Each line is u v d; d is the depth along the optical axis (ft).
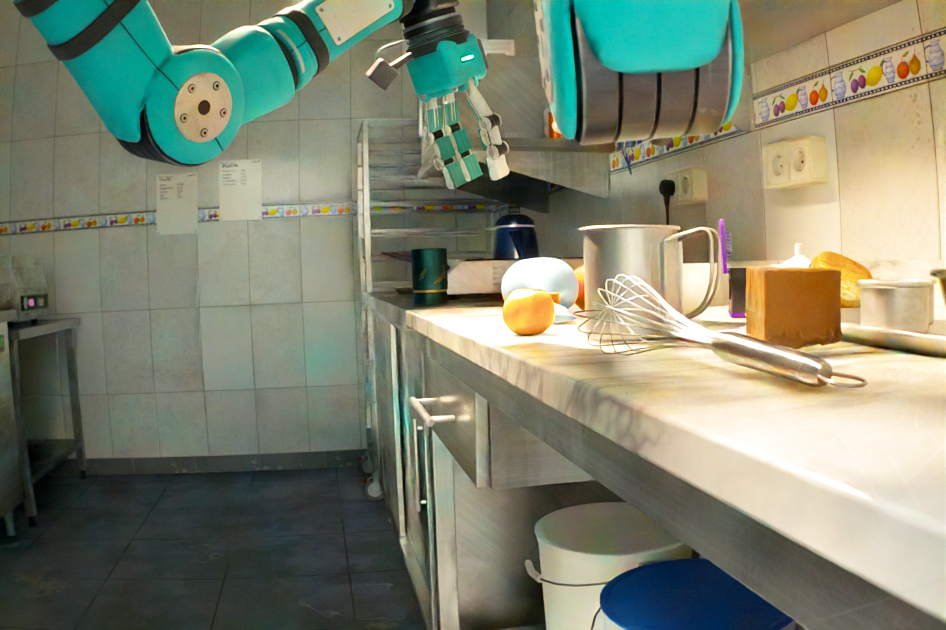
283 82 2.026
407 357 6.660
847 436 1.005
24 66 10.946
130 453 11.768
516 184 9.585
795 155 4.278
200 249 11.809
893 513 0.688
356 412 12.469
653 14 0.898
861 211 3.858
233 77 1.860
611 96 1.005
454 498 4.869
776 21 3.845
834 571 0.839
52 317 11.369
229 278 11.932
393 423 7.374
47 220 11.246
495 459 3.205
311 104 12.000
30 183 11.137
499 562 5.213
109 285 11.540
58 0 1.427
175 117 1.749
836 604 0.829
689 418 1.209
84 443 11.596
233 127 1.910
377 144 12.254
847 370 1.632
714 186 5.526
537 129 7.937
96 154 11.345
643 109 1.025
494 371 2.486
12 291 9.399
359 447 12.514
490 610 5.226
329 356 12.328
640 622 3.035
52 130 11.150
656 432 1.281
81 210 11.360
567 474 3.273
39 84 11.034
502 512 5.192
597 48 0.950
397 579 7.698
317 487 11.240
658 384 1.574
